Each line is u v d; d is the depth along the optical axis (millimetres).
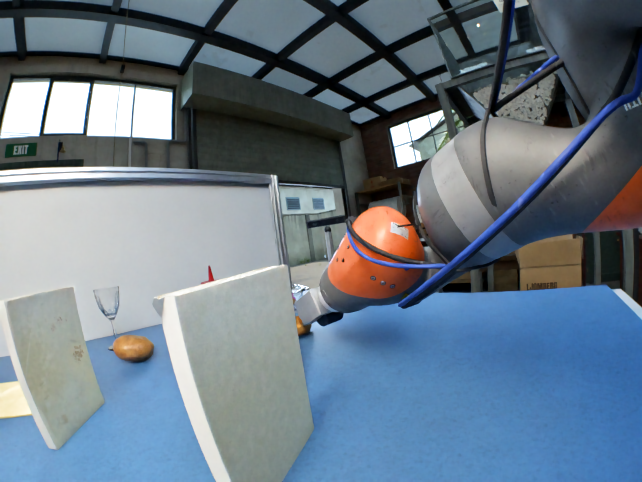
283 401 225
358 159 5055
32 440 166
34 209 551
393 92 3774
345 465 207
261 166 3275
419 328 549
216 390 152
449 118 1108
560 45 110
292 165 3664
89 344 611
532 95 887
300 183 3734
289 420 228
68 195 644
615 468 68
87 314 661
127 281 782
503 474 138
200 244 1010
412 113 4417
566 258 918
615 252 2022
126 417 286
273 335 230
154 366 483
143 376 432
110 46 1787
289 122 3471
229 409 159
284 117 3294
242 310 195
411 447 214
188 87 2392
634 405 109
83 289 663
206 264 1020
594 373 198
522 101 938
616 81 80
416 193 295
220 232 1082
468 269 244
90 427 241
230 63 2726
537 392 225
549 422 170
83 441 207
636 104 71
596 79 96
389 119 4768
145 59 2201
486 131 191
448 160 220
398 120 4639
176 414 311
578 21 73
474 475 151
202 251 1013
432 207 236
